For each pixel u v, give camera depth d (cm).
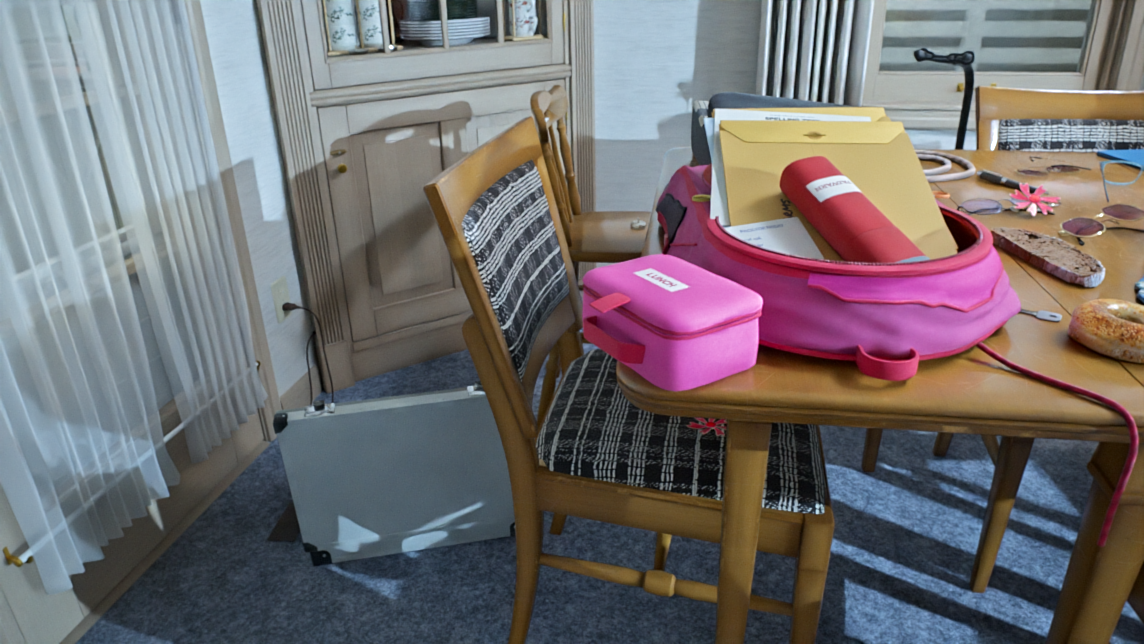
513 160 127.7
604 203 256.6
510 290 111.1
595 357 139.1
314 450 140.6
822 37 209.6
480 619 143.9
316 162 200.8
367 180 211.7
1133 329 71.0
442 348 243.1
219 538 167.3
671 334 70.7
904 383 69.4
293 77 190.9
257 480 186.6
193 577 156.3
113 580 151.6
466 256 98.2
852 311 70.8
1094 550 74.8
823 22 207.8
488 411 144.0
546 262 129.9
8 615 126.5
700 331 67.1
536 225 128.2
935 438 192.8
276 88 189.4
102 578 148.7
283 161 200.3
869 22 203.9
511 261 114.8
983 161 144.8
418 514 153.0
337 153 203.0
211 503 178.7
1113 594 75.9
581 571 119.0
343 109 201.2
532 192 128.9
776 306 73.9
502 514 157.4
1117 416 63.6
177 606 149.0
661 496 107.8
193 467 174.0
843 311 71.2
